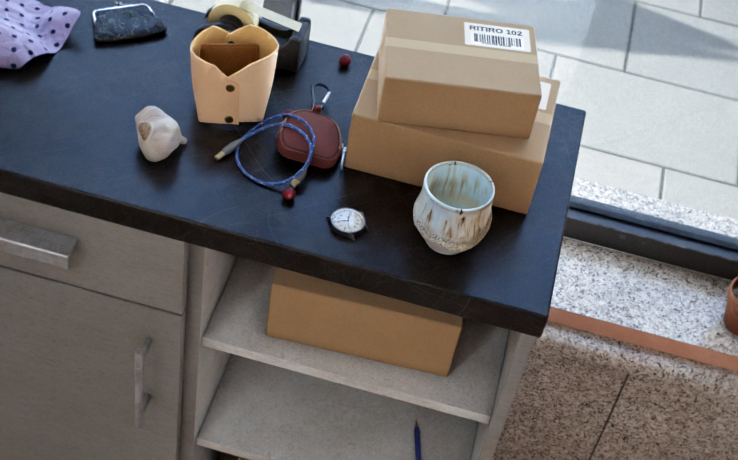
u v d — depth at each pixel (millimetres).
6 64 1643
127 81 1671
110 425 1898
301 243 1511
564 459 2349
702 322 2128
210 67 1573
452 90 1504
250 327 1775
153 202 1525
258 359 1756
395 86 1502
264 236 1510
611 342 2118
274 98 1687
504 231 1570
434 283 1494
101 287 1677
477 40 1566
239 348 1749
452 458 1961
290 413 1979
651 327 2105
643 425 2230
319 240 1518
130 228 1582
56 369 1831
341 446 1949
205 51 1635
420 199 1491
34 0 1759
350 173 1606
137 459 1946
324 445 1946
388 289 1511
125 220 1536
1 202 1606
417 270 1505
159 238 1582
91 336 1756
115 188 1533
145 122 1552
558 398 2234
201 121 1631
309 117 1633
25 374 1858
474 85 1504
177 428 1864
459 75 1513
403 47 1537
